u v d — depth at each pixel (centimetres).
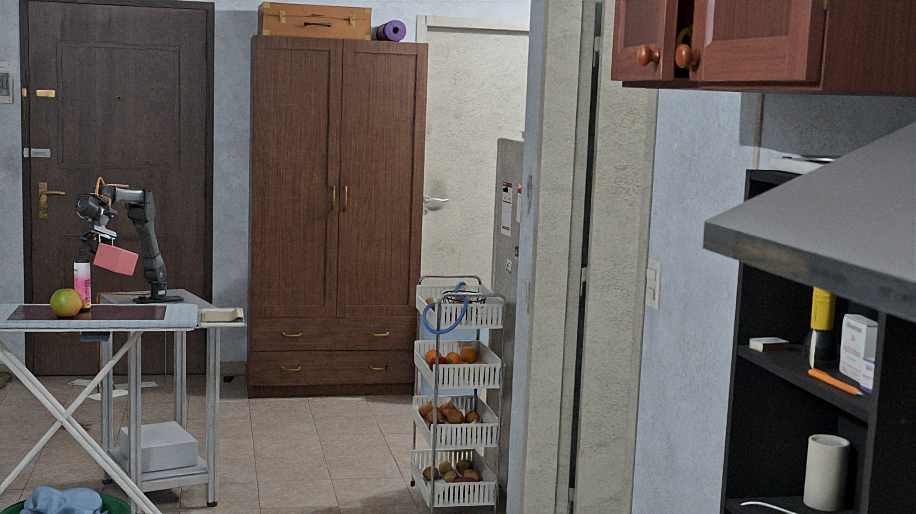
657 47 185.4
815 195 128.4
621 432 400.2
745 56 163.7
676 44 197.1
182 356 476.0
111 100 616.1
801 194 131.0
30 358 627.8
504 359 435.1
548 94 380.9
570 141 384.9
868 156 129.4
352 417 576.3
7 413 560.2
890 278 102.6
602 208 387.0
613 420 399.2
